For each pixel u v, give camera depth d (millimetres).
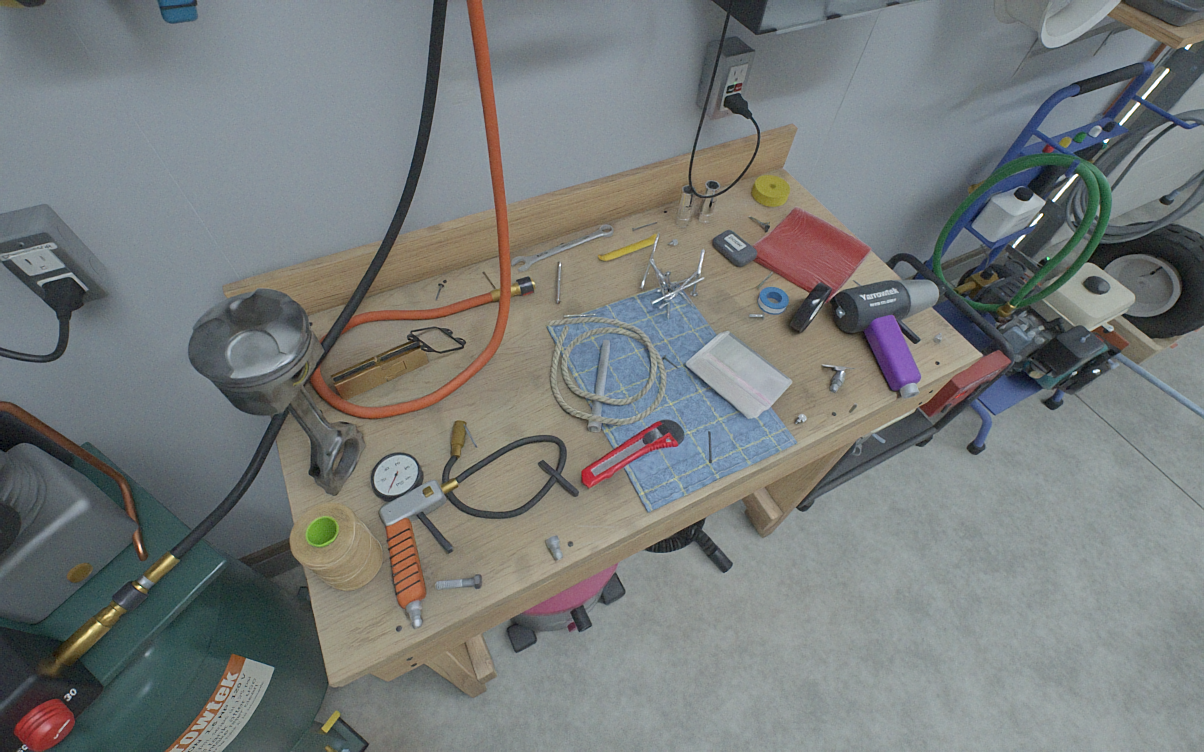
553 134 883
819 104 1121
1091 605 1574
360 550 606
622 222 1038
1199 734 1409
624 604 1510
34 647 602
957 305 1574
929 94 1268
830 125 1187
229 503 723
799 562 1599
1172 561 1658
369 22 651
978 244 2143
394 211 854
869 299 869
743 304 940
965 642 1502
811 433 807
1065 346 1508
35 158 602
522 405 808
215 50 604
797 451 799
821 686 1425
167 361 867
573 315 896
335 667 611
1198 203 1568
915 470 1782
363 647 623
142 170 656
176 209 705
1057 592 1589
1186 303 1881
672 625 1487
